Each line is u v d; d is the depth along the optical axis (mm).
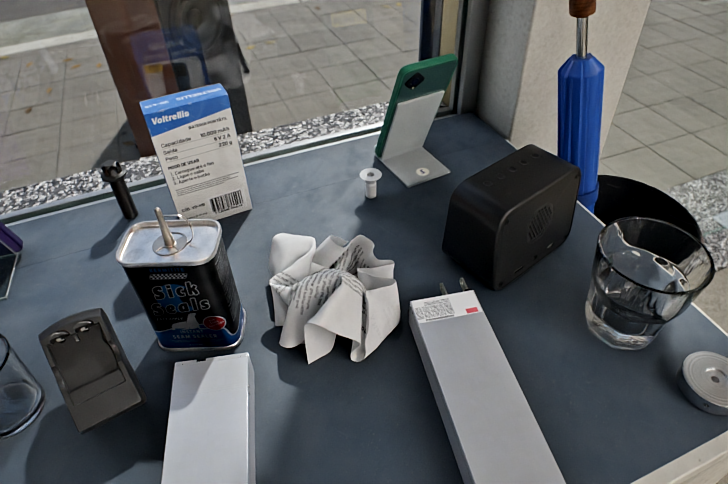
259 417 390
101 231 554
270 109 1881
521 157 474
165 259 370
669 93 1900
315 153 653
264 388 409
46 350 352
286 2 2745
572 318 451
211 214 555
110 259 522
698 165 1557
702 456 357
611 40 627
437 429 379
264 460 366
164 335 423
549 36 587
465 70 676
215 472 332
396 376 413
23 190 667
